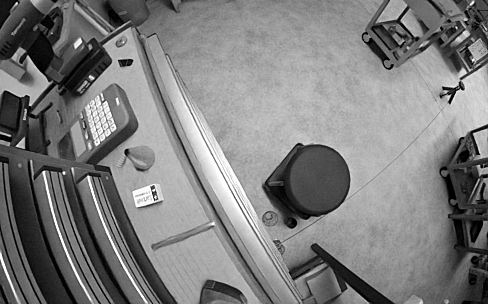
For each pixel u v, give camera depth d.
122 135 0.272
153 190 0.256
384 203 1.174
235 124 1.289
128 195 0.271
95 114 0.260
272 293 0.274
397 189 1.192
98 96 0.268
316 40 1.451
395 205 1.168
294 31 1.468
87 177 0.171
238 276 0.248
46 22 0.148
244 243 0.295
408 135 1.281
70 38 0.646
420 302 0.255
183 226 0.263
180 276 0.246
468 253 1.001
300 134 1.276
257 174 1.222
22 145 0.278
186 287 0.242
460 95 1.403
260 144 1.261
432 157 1.242
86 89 0.309
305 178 0.823
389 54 1.237
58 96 0.313
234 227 0.300
